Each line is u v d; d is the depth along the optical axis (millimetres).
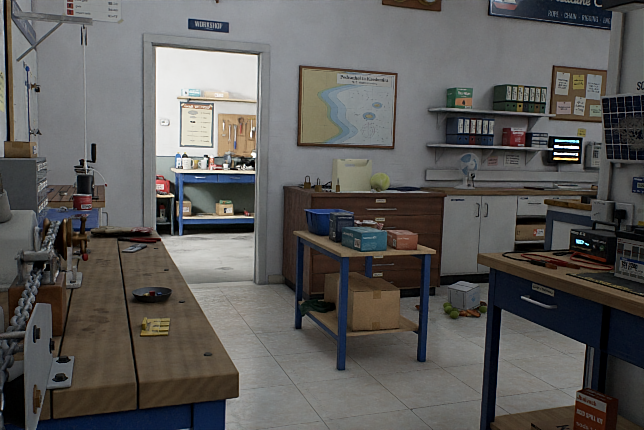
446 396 3112
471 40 5948
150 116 4989
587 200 4220
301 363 3522
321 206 4776
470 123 5781
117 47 4855
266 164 5371
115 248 2301
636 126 2249
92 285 1704
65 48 4728
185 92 8378
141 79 4945
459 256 5655
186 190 8767
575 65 6409
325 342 3914
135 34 4890
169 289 1606
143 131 4986
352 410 2911
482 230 5709
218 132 8806
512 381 3344
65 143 4806
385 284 3673
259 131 5352
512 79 6162
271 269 5514
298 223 5064
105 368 1086
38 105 4709
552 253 2407
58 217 3079
